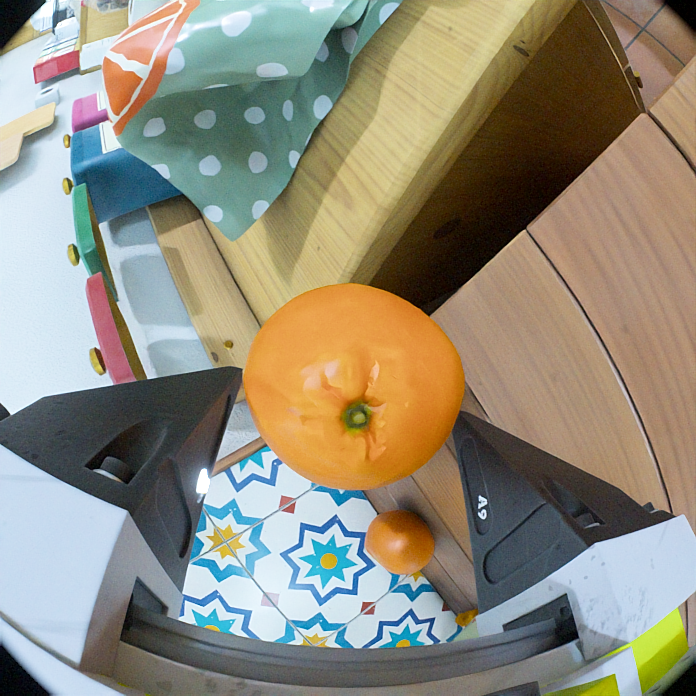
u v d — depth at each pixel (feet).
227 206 0.607
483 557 0.212
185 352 1.123
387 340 0.225
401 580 1.021
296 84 0.471
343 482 0.244
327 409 0.206
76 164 0.756
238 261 1.136
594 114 0.535
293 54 0.314
